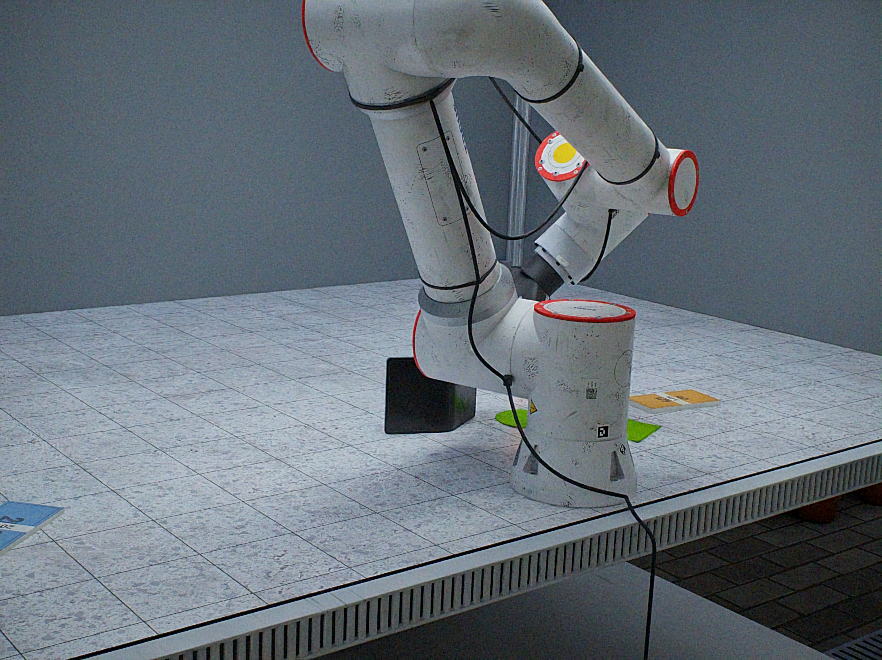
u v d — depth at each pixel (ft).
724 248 7.952
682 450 5.146
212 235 7.928
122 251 7.563
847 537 11.651
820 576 10.704
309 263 8.435
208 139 7.778
